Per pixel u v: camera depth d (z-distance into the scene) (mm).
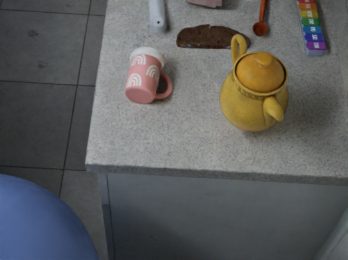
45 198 1109
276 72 1168
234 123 1241
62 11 2695
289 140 1300
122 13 1480
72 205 2172
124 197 1371
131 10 1487
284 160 1272
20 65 2512
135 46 1423
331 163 1274
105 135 1281
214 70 1396
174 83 1369
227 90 1219
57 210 1102
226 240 1562
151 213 1439
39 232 1025
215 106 1339
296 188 1306
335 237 1457
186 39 1428
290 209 1395
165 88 1359
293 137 1305
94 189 2212
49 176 2233
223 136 1296
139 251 1647
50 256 1014
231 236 1539
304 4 1496
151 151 1266
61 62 2533
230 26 1476
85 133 2345
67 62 2535
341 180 1265
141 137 1283
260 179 1273
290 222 1456
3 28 2620
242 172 1252
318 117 1338
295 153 1283
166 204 1394
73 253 1061
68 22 2660
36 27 2634
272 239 1547
